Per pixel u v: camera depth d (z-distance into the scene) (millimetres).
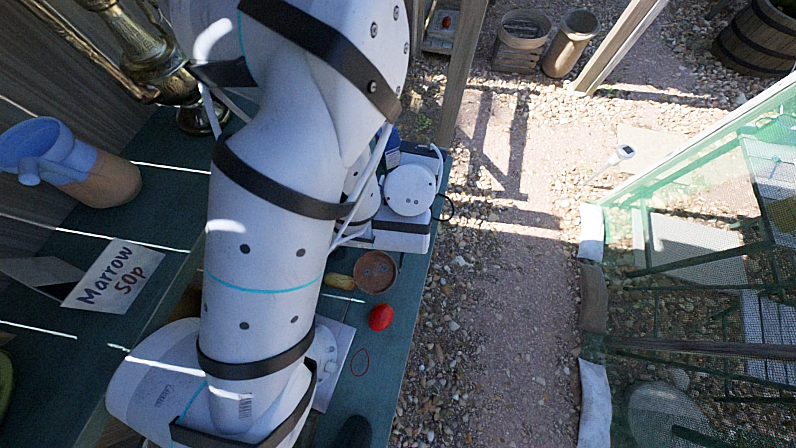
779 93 897
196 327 321
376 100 188
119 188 362
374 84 174
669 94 2083
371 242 519
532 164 1856
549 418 1273
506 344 1407
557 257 1587
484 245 1644
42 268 327
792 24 1811
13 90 316
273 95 175
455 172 1860
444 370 1382
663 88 2105
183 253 351
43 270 324
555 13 2546
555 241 1628
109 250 308
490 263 1589
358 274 733
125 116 430
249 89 215
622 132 1930
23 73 320
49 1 326
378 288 717
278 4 160
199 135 429
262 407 245
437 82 2237
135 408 260
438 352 1397
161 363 275
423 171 456
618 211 1711
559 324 1439
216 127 256
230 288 196
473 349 1404
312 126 178
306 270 215
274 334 220
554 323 1431
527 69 2177
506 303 1490
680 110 2030
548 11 2558
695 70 2193
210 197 190
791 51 1898
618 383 1318
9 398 274
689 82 2122
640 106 2039
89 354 311
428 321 1470
